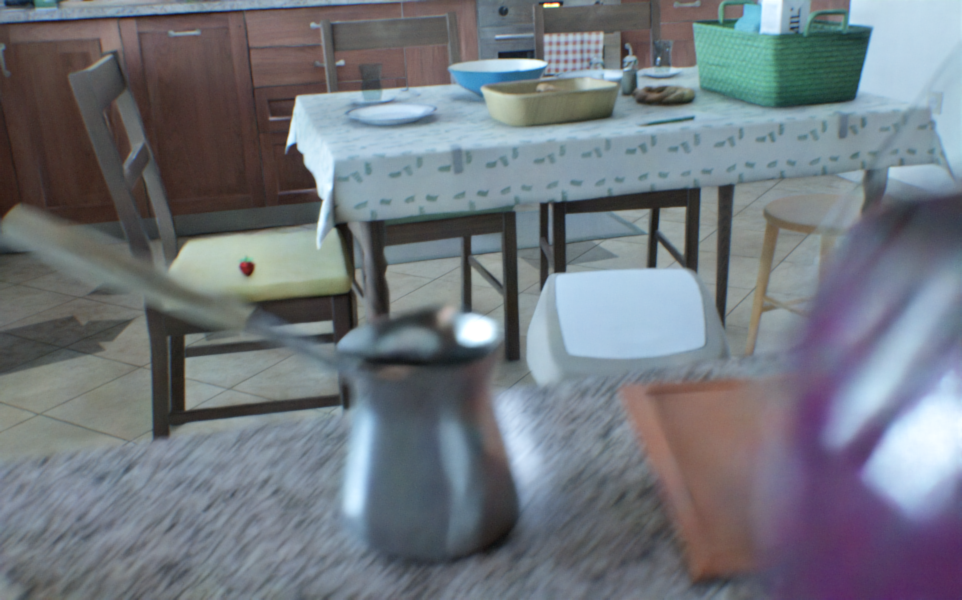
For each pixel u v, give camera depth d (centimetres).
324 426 49.4
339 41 283.4
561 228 286.1
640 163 195.5
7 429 255.1
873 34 435.9
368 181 183.2
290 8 390.9
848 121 203.8
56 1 401.2
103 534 41.1
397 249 386.2
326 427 49.3
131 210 199.0
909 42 413.9
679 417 47.2
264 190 413.7
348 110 217.1
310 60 399.2
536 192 191.9
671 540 39.3
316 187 417.4
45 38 373.3
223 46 389.9
